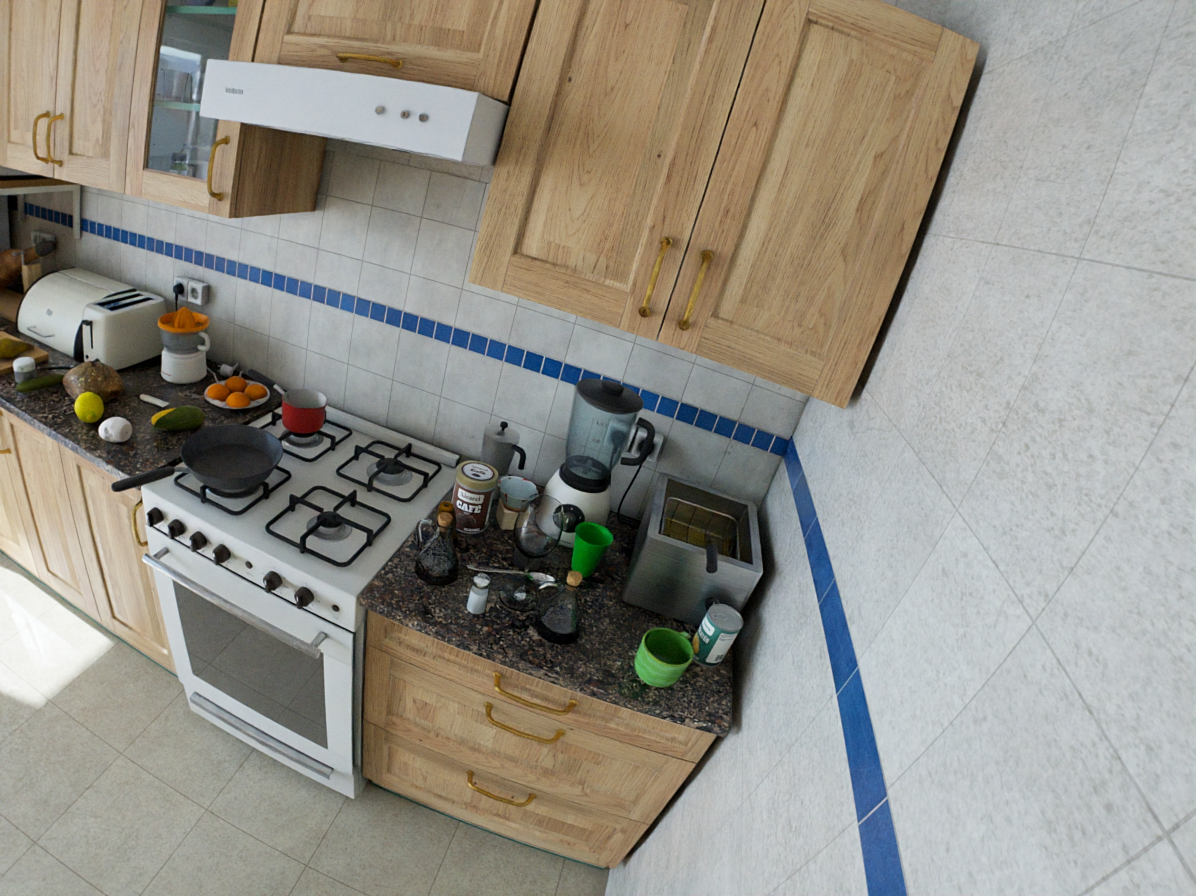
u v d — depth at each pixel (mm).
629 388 1411
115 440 1114
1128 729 257
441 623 1017
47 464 1202
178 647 1262
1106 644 302
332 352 1541
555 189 953
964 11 842
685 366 1366
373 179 1331
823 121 822
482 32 869
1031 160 558
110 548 1248
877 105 791
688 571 1140
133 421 1229
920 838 402
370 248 1404
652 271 975
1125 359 359
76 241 1594
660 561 1143
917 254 884
